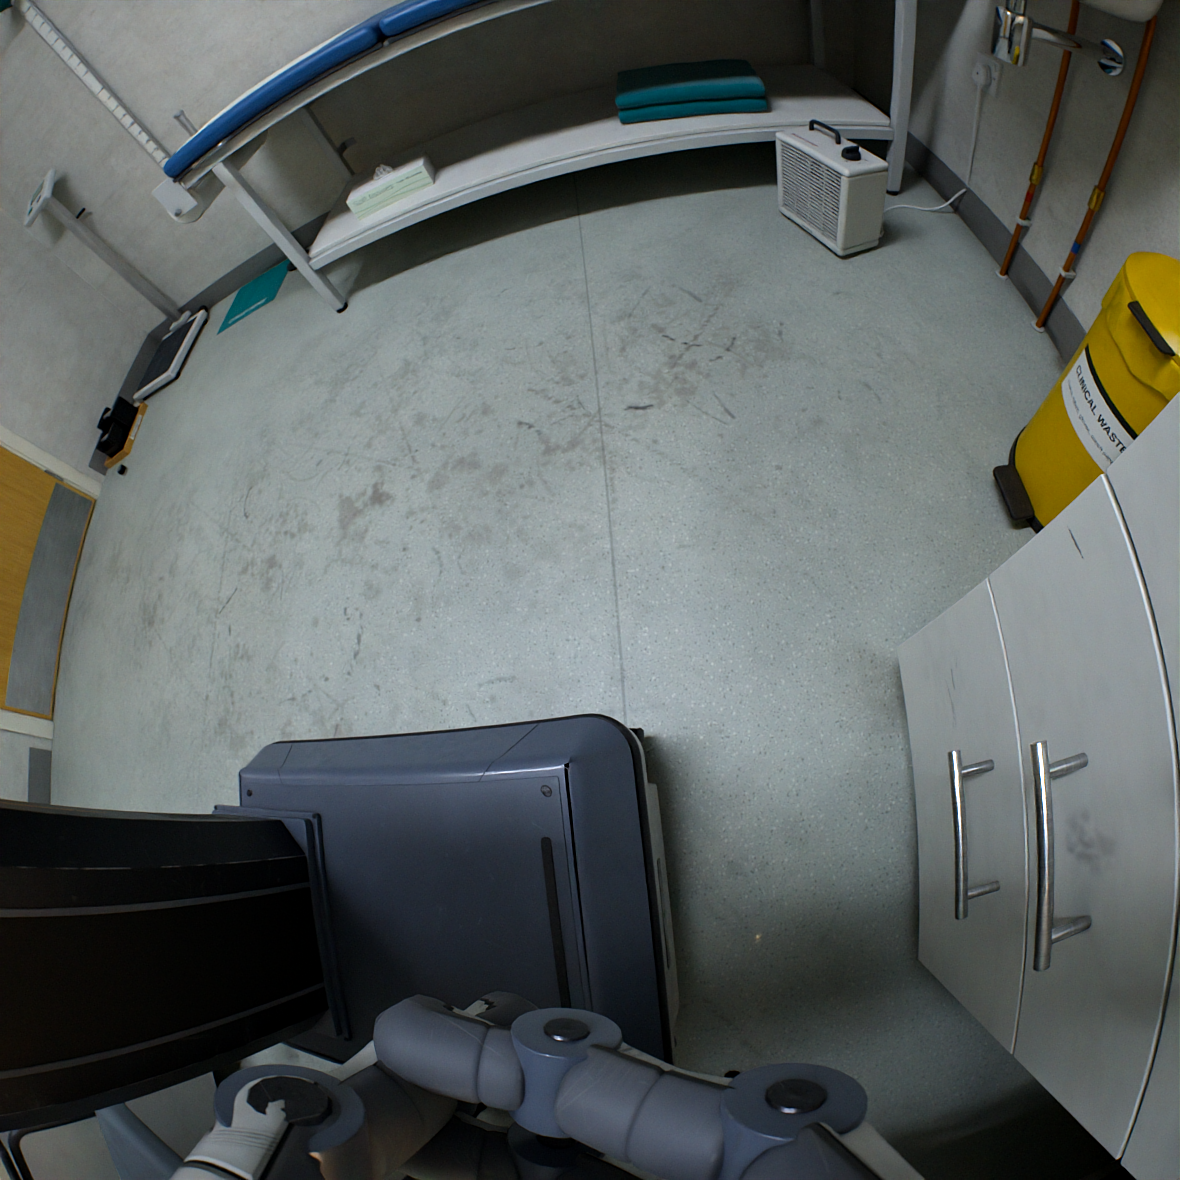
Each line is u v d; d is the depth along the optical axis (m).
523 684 0.783
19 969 0.142
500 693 0.789
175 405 1.463
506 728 0.562
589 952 0.410
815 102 0.806
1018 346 0.718
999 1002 0.251
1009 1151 0.295
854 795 0.611
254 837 0.445
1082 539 0.209
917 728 0.521
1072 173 0.426
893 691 0.637
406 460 0.988
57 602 1.295
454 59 0.961
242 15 0.608
